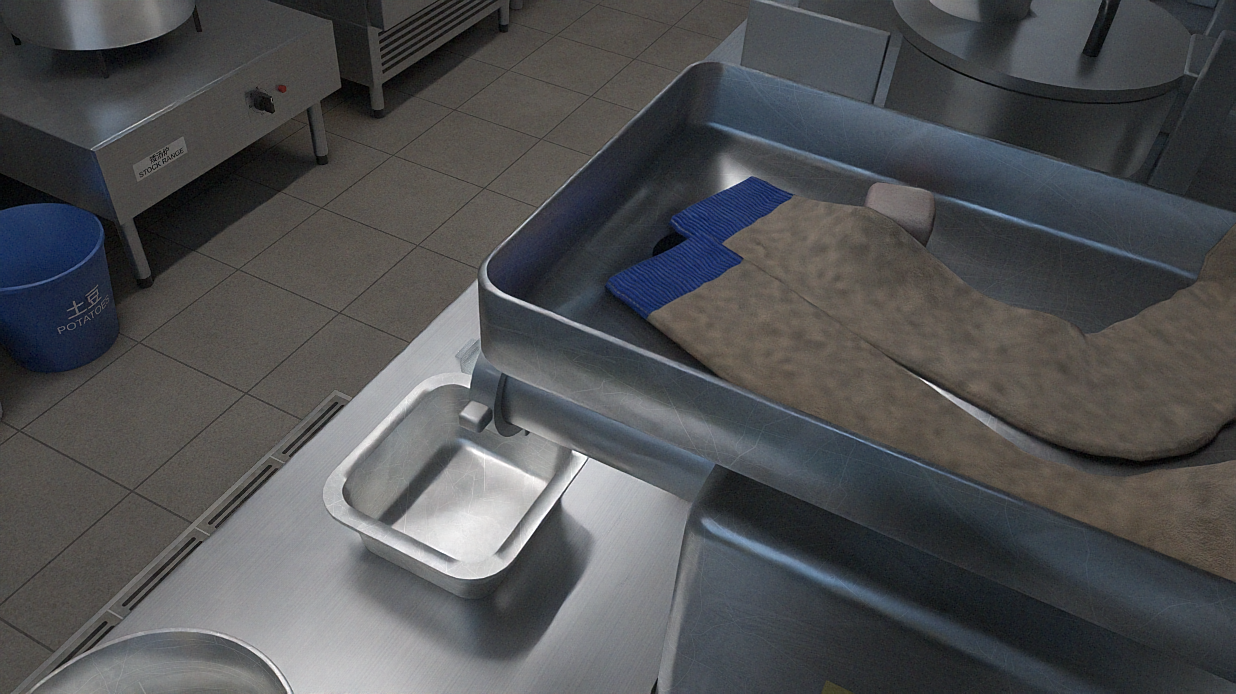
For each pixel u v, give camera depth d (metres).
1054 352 0.472
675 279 0.505
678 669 0.581
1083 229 0.554
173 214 2.479
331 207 2.544
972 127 0.753
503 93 3.030
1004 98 0.727
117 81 2.157
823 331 0.481
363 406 0.894
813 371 0.461
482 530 0.800
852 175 0.597
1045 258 0.549
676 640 0.565
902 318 0.493
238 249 2.394
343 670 0.706
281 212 2.514
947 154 0.565
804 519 0.492
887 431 0.436
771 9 0.812
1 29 2.294
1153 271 0.545
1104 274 0.542
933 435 0.436
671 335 0.477
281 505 0.808
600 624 0.747
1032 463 0.427
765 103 0.599
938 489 0.373
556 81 3.107
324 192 2.590
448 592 0.758
